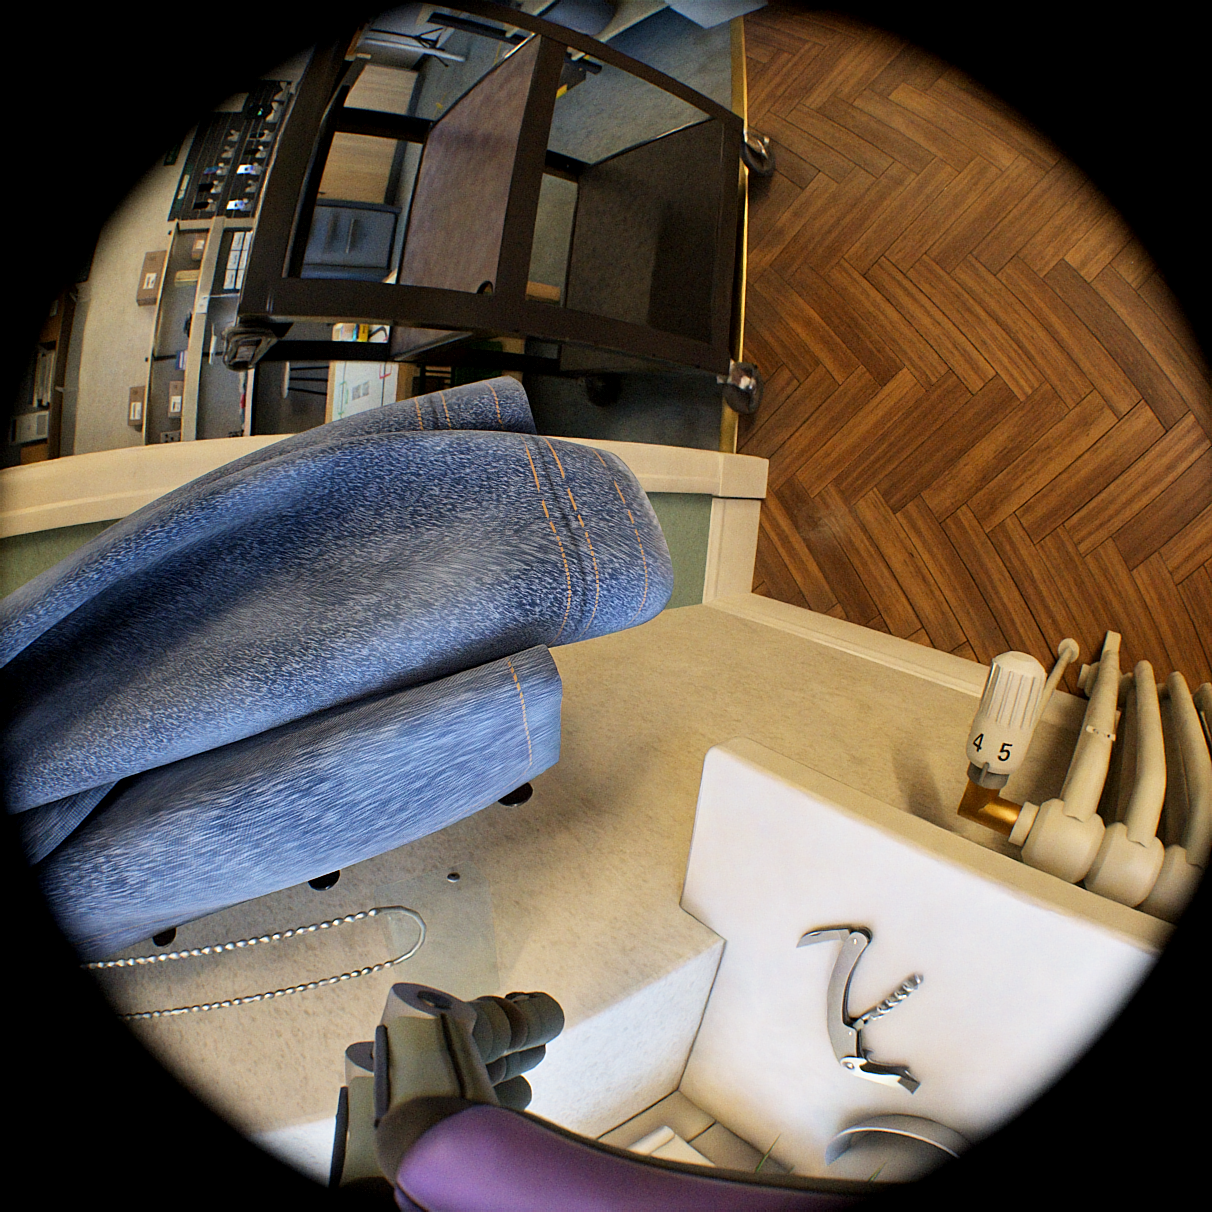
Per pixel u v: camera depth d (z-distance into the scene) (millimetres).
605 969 315
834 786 291
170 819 154
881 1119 225
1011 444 810
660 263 1138
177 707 152
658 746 620
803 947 289
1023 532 819
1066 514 747
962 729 675
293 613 188
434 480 230
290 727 208
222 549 188
